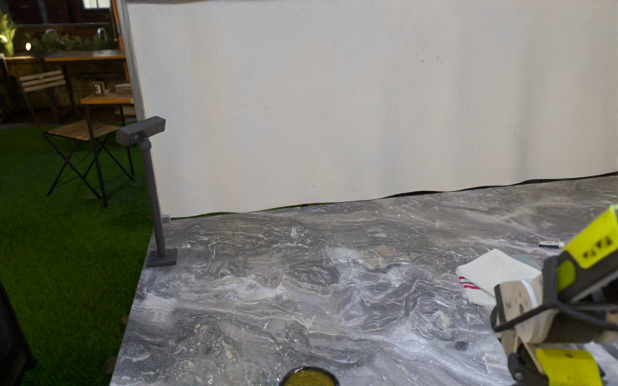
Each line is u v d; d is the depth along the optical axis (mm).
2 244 3145
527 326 464
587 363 466
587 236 354
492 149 1472
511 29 1354
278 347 855
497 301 535
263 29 1262
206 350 857
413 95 1388
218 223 1339
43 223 3429
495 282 978
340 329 892
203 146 1344
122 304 2466
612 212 324
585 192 1434
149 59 1241
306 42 1285
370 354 829
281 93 1322
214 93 1290
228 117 1309
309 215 1362
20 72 7044
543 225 1249
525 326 469
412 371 790
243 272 1092
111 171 4424
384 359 817
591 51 1415
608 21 1397
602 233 335
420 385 763
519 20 1348
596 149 1525
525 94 1428
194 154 1345
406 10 1304
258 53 1278
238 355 841
